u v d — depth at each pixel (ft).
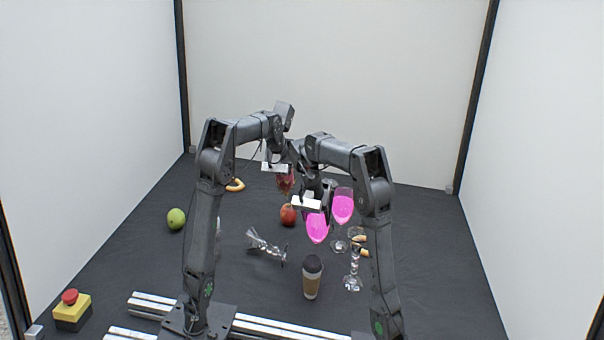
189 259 3.325
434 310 4.103
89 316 3.748
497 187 4.499
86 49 4.017
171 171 6.063
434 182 6.106
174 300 3.802
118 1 4.466
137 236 4.765
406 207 5.657
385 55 5.581
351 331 3.611
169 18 5.687
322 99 5.963
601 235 2.694
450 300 4.233
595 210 2.767
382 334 3.115
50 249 3.791
